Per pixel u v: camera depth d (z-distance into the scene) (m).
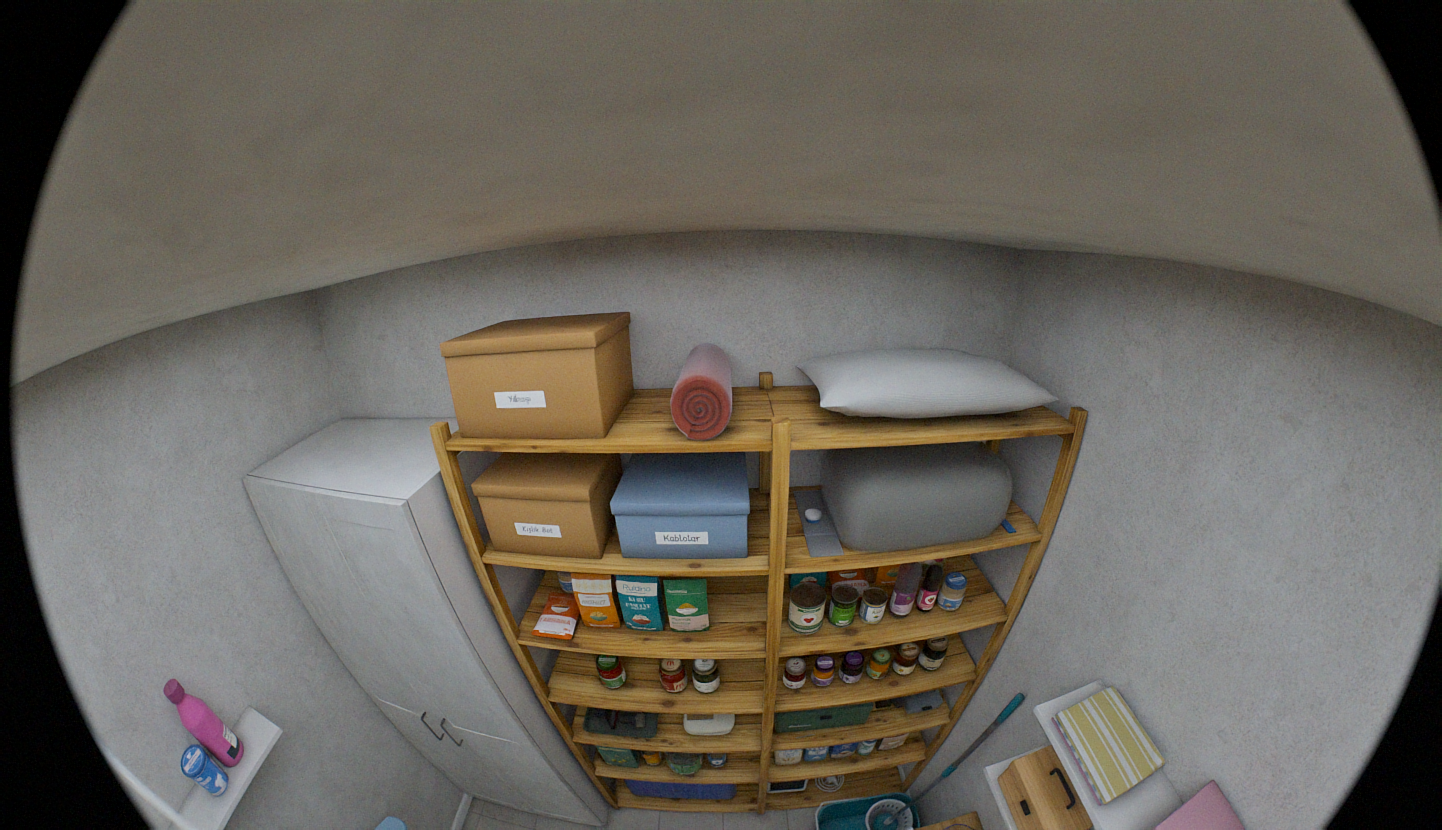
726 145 0.248
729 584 1.294
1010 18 0.073
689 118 0.192
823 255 1.069
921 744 1.423
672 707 1.131
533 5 0.074
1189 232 0.262
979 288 1.098
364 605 0.810
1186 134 0.093
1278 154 0.059
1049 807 0.499
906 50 0.107
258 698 0.518
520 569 1.200
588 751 1.442
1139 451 0.651
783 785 1.547
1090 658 0.693
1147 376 0.629
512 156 0.218
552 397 0.811
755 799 1.552
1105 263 0.724
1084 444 0.837
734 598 1.232
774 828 1.424
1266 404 0.334
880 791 1.524
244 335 0.715
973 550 0.929
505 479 0.904
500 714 0.948
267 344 0.815
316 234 0.271
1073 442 0.839
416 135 0.143
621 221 0.696
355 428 1.078
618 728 1.290
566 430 0.834
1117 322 0.710
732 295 1.099
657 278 1.079
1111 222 0.344
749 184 0.396
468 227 0.499
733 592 1.259
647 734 1.276
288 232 0.223
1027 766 0.626
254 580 0.667
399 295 1.055
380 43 0.065
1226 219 0.172
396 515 0.704
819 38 0.106
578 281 1.074
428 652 0.864
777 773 1.374
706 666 1.170
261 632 0.633
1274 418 0.316
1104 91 0.093
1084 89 0.098
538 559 0.925
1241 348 0.385
